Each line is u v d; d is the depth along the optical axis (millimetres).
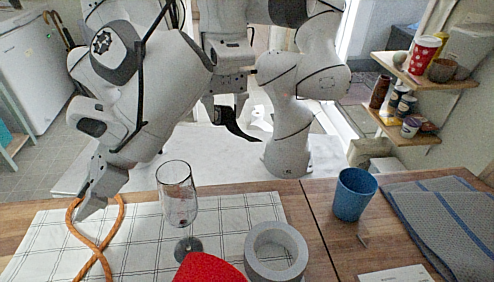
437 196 617
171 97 349
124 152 360
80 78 753
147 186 862
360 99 2796
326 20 725
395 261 517
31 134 2158
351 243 547
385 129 1376
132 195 641
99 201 372
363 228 574
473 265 488
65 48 2769
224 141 1041
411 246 541
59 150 2158
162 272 499
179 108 363
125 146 358
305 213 602
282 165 867
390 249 536
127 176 380
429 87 1100
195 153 985
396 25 2919
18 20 2050
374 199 634
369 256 525
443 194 622
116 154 372
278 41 2959
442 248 517
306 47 755
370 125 2437
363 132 2356
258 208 610
